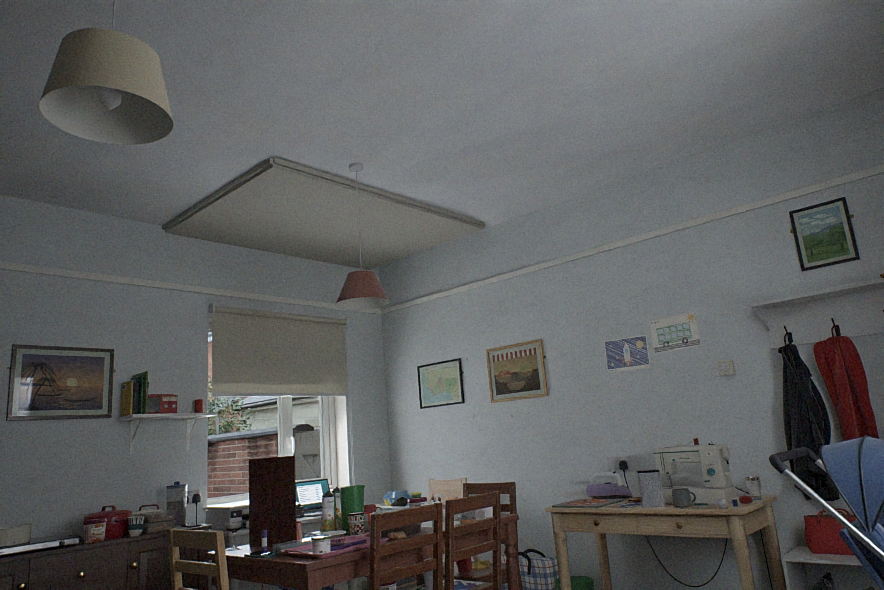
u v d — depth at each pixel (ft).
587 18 8.368
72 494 11.973
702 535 10.176
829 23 8.903
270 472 10.137
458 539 10.384
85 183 11.996
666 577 12.285
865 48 9.596
